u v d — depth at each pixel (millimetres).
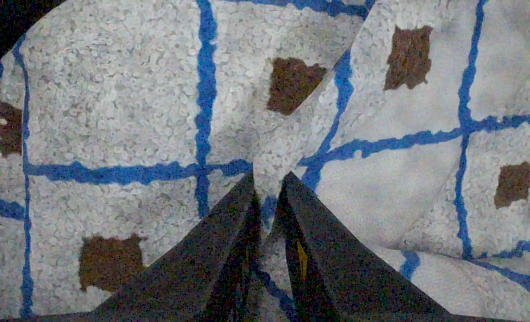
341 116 118
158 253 127
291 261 111
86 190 120
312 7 135
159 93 121
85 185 120
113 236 123
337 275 81
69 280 125
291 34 131
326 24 135
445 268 122
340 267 83
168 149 123
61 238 123
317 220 99
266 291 123
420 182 137
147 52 121
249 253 112
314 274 87
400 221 136
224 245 90
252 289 124
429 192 139
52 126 118
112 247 123
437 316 67
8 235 140
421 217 140
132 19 121
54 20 121
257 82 128
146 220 124
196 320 69
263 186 113
